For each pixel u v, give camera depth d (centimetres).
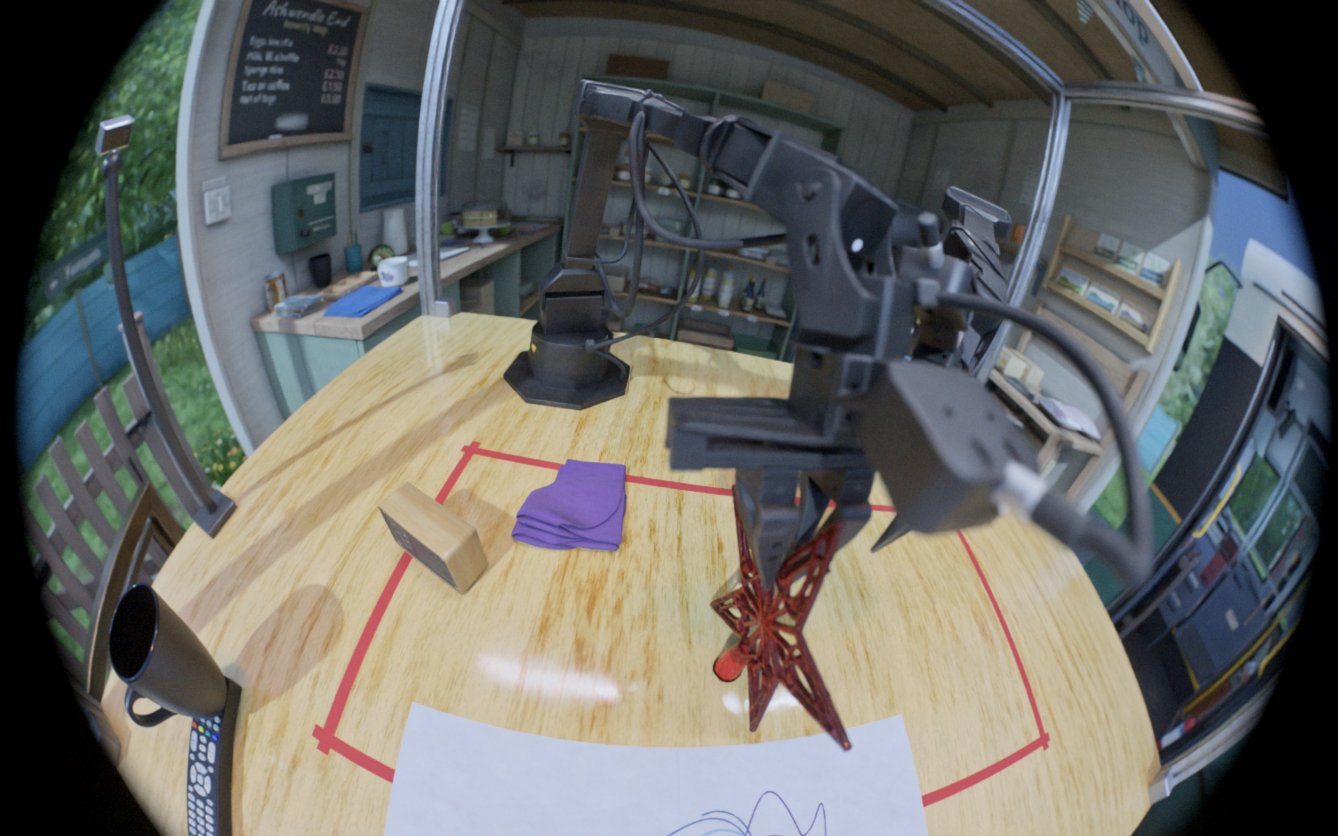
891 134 189.6
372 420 43.8
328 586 23.9
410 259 112.6
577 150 188.1
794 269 15.2
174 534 25.2
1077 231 77.6
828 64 161.7
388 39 67.4
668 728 22.8
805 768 20.3
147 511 18.3
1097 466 73.3
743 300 252.7
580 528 35.5
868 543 41.8
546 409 53.6
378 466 37.7
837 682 27.0
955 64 94.2
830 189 12.9
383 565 28.1
